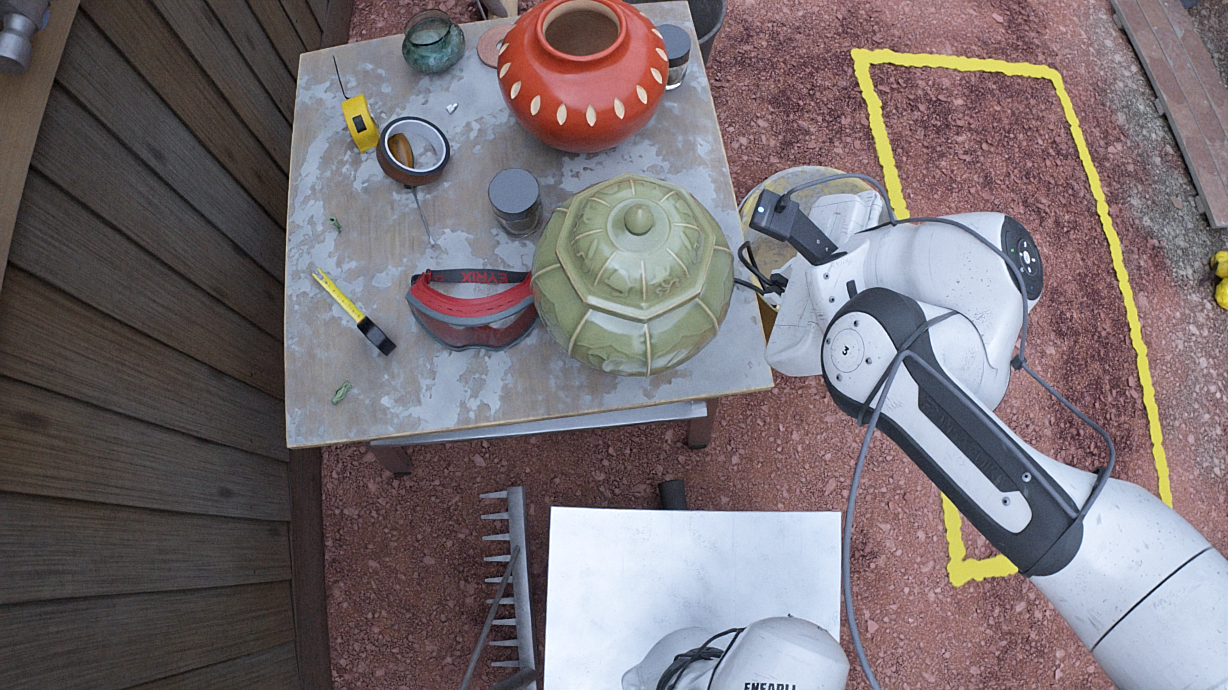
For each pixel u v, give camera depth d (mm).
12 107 479
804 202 1284
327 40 1425
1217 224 1442
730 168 1488
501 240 874
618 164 905
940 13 1639
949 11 1643
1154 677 314
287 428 806
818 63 1575
